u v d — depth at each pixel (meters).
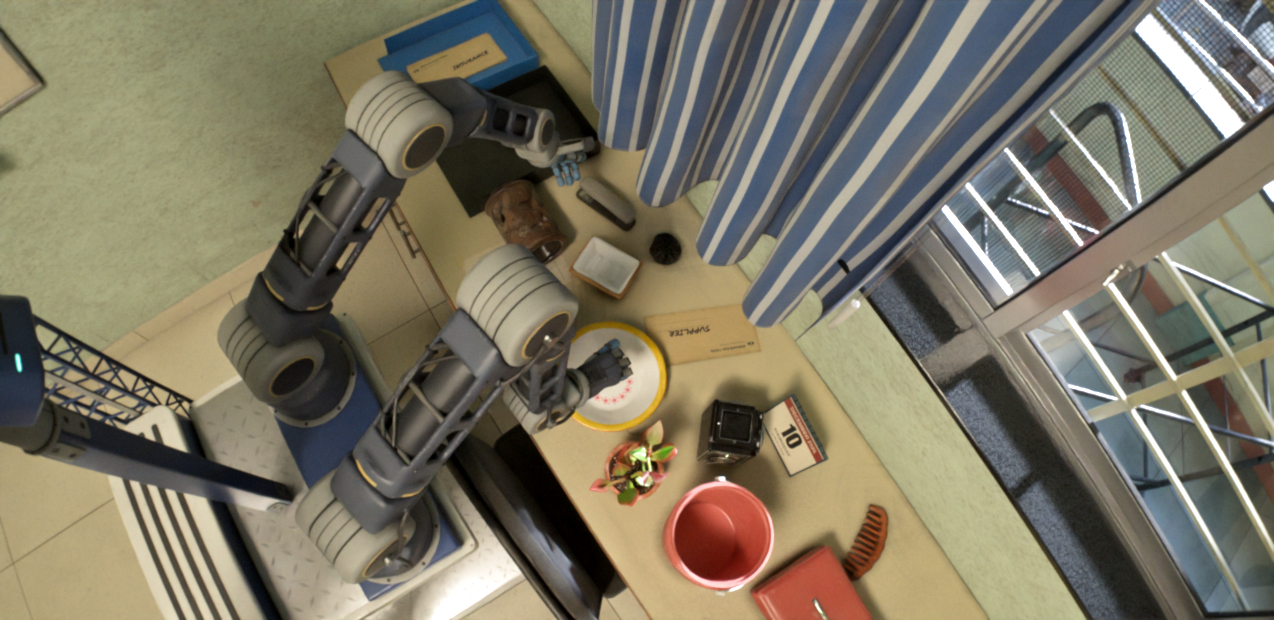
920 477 1.215
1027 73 0.603
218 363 1.914
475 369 0.647
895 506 1.286
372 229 0.764
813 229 0.847
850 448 1.319
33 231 1.249
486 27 1.592
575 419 1.220
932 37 0.524
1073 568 0.918
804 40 0.666
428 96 0.706
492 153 1.454
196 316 1.956
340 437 0.924
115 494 0.810
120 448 0.500
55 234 1.311
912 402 1.121
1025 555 1.020
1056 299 0.878
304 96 1.574
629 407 1.275
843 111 0.869
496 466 1.150
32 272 1.334
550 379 0.858
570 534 1.464
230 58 1.317
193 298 1.898
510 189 1.303
